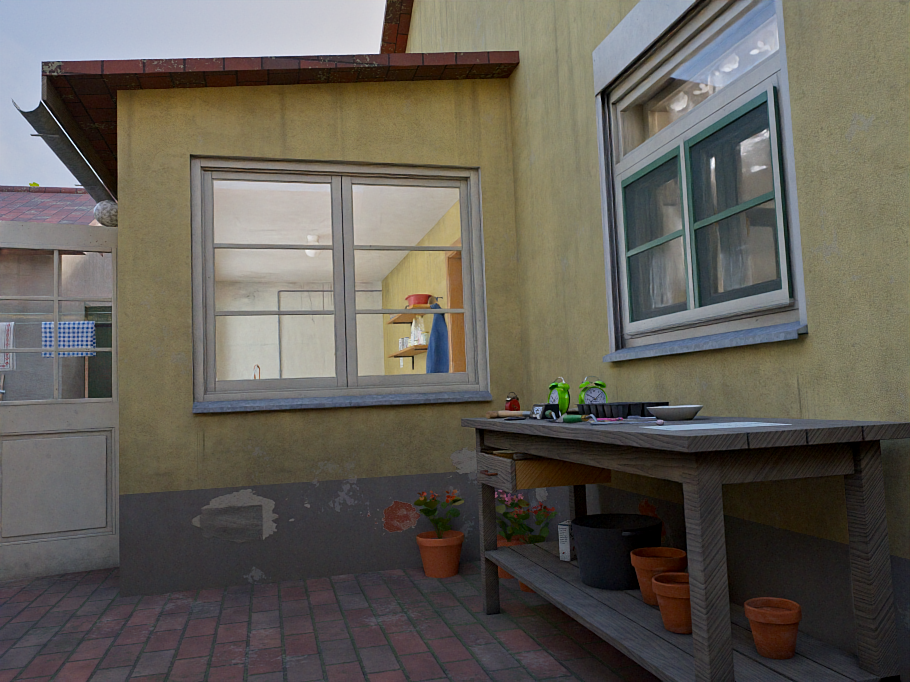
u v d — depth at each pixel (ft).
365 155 13.480
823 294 6.376
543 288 12.769
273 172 13.237
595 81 10.614
